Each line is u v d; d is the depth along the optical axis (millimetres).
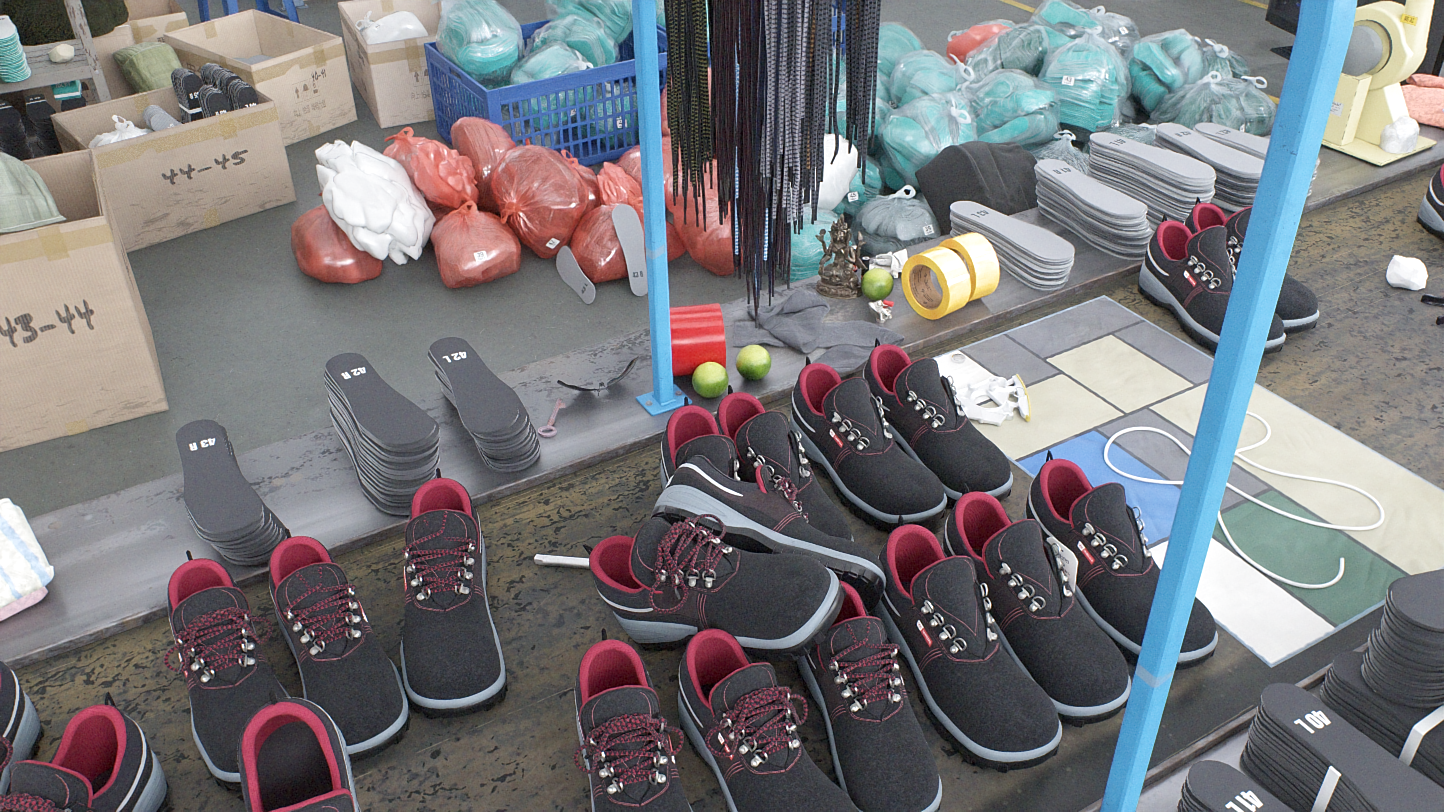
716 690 1251
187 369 3392
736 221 1457
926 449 1704
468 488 1734
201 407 3238
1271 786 1287
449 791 1308
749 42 1320
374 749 1317
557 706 1403
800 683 1426
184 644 1338
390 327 3561
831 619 1289
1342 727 1235
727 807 1272
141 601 1555
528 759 1342
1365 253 2266
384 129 4800
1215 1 5981
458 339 1902
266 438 3119
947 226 3727
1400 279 2132
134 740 1241
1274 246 832
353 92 5139
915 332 2061
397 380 3330
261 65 4477
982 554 1429
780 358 2001
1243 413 919
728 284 3740
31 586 1519
